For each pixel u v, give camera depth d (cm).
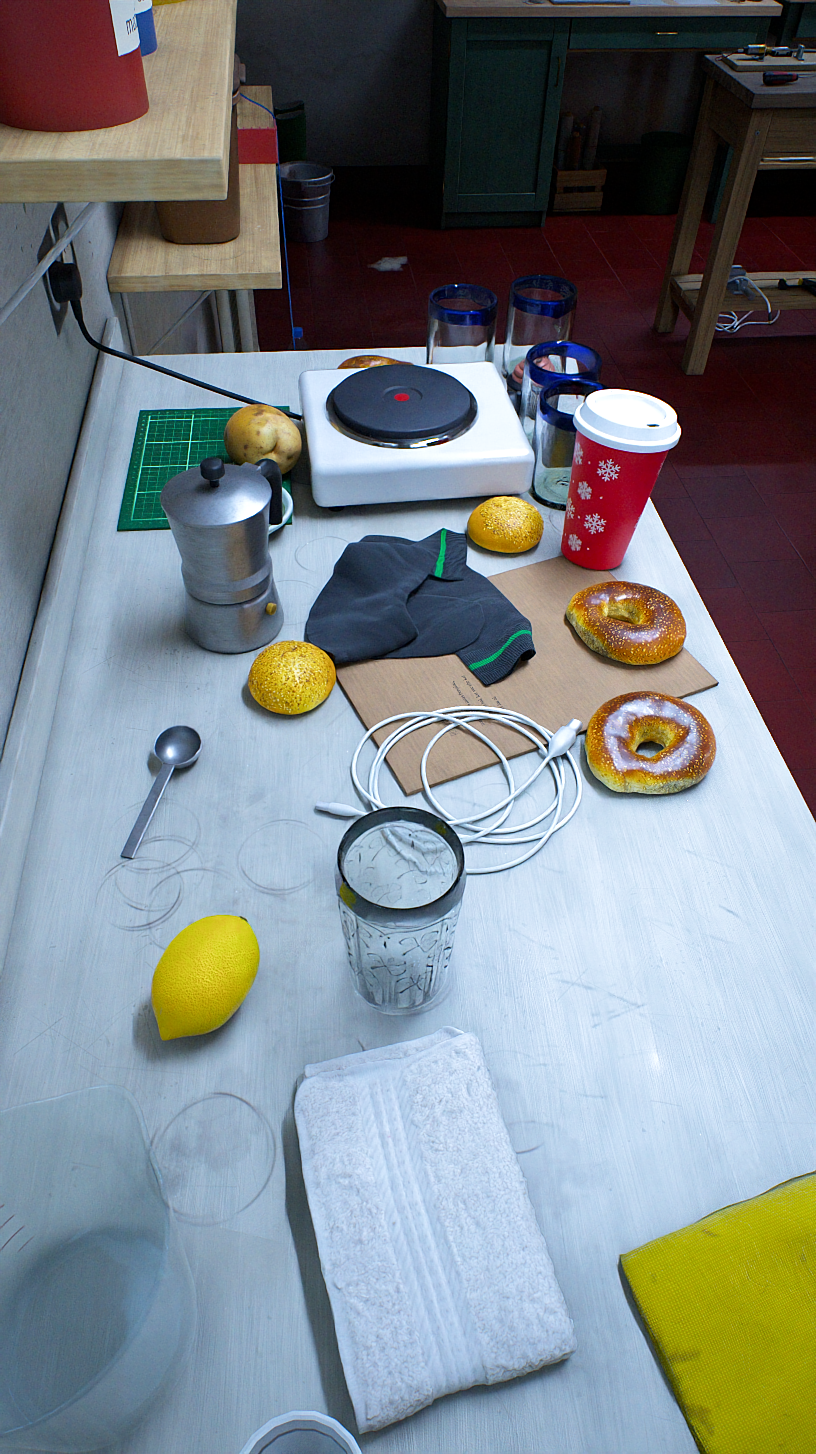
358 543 87.0
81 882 65.8
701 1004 60.4
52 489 86.0
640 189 409.0
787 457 277.1
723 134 276.8
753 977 61.8
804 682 211.5
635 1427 45.3
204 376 116.8
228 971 55.8
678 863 67.9
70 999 59.8
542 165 381.0
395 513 97.3
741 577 237.4
